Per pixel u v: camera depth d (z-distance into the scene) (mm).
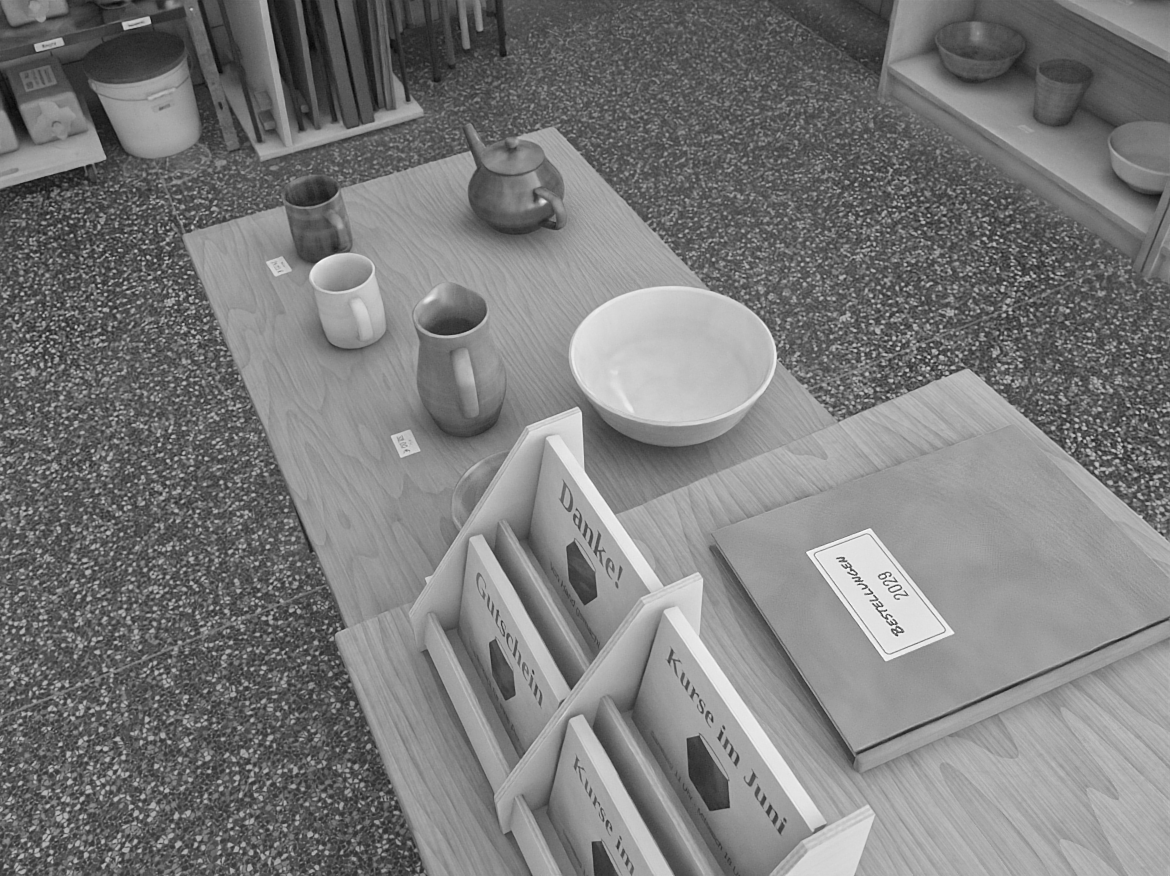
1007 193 2840
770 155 3020
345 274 1419
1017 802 734
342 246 1498
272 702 1876
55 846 1712
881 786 745
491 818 741
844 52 3410
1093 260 2629
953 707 764
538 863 687
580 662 692
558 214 1489
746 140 3080
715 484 943
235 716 1860
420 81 3402
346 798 1747
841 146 3035
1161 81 2683
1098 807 729
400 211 1631
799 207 2841
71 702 1894
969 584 836
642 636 650
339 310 1362
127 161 3139
